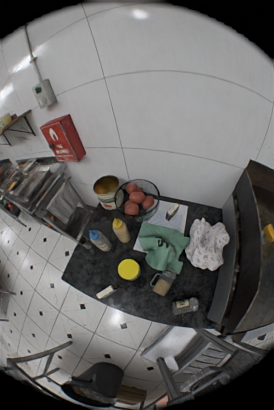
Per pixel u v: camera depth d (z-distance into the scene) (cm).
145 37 14.0
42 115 54.1
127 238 64.0
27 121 59.4
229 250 43.0
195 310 36.9
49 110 50.4
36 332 73.4
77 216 133.3
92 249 68.1
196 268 52.1
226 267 40.3
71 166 89.3
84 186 107.3
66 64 26.6
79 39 15.3
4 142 90.2
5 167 119.2
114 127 52.1
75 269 62.5
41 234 155.7
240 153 36.1
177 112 36.7
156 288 46.4
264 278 19.7
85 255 66.6
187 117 36.6
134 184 65.6
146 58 22.1
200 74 20.6
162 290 44.9
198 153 47.1
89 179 95.6
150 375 37.9
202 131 38.4
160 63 22.5
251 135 27.4
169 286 46.3
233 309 21.3
